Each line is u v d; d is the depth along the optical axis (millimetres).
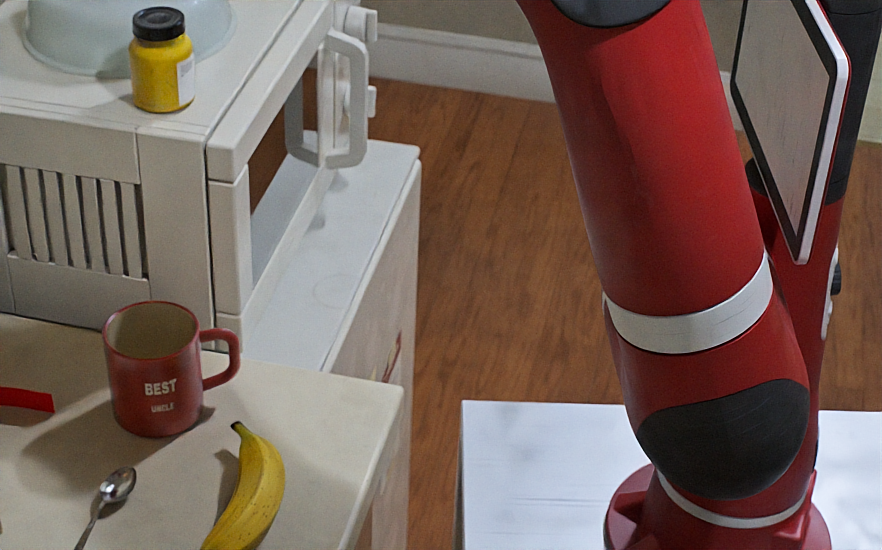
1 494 1265
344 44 1618
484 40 3618
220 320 1477
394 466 2037
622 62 813
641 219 870
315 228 1709
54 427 1336
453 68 3671
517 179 3373
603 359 2867
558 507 1399
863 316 3004
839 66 945
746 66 1181
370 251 1677
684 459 994
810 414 1241
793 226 1046
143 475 1291
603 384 2807
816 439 1266
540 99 3665
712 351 924
